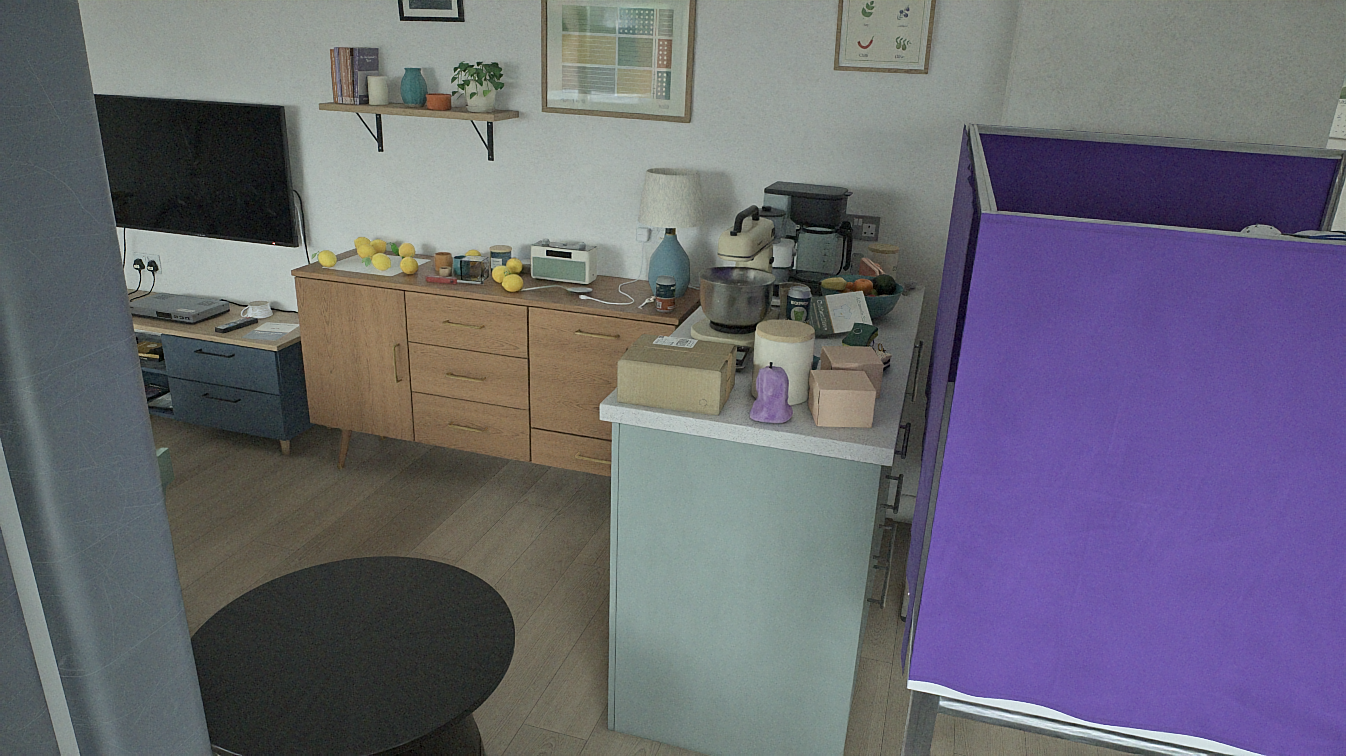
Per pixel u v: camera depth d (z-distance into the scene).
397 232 3.674
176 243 4.025
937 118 2.945
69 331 0.302
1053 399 1.178
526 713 2.400
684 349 2.089
